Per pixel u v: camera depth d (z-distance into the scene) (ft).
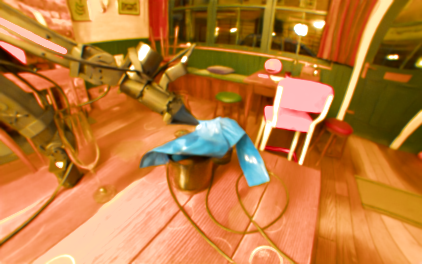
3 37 0.617
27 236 0.781
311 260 2.578
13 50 4.144
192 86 8.927
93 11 6.914
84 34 7.016
